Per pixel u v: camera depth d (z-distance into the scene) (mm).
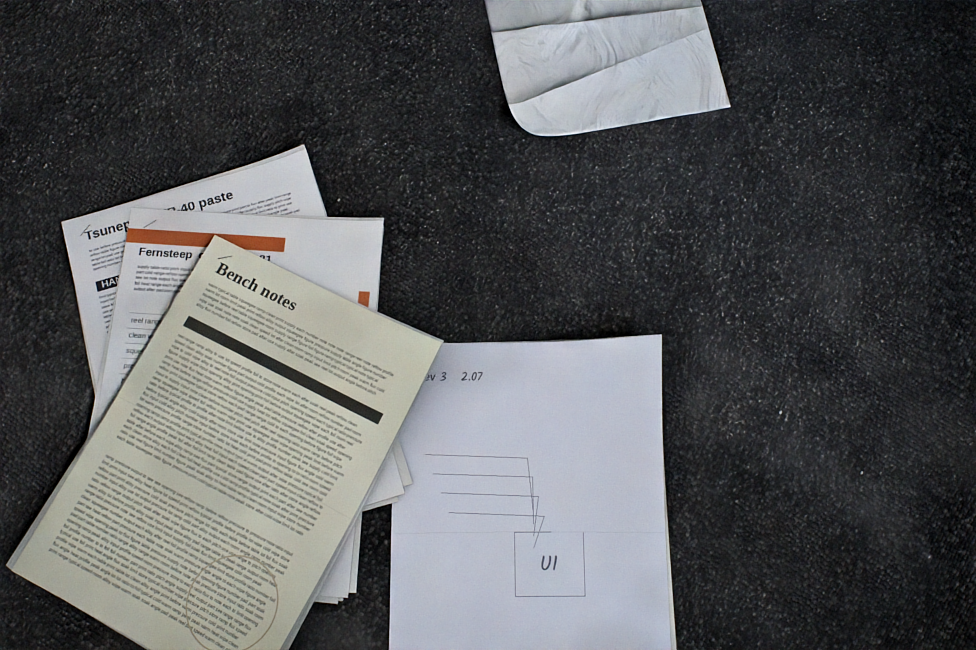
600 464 760
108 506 741
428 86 844
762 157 830
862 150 832
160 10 861
